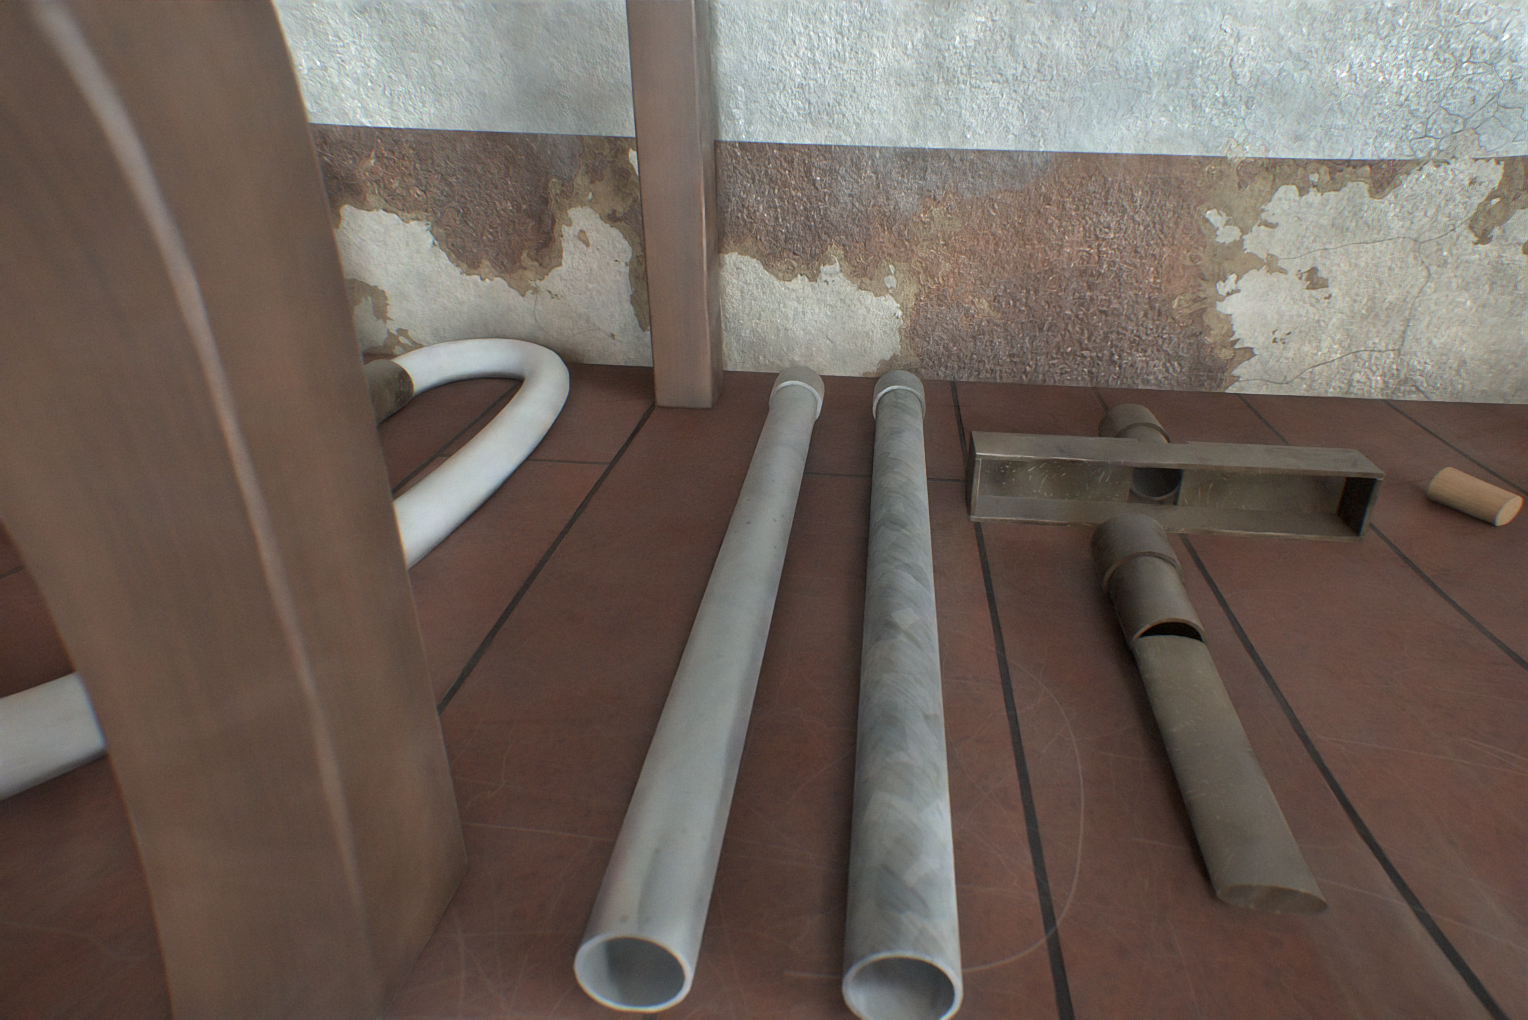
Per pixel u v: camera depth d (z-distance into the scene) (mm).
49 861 317
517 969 269
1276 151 673
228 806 226
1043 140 680
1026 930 284
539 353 702
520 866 301
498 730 360
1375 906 300
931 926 250
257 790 223
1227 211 693
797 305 746
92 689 211
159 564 196
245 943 245
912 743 313
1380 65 646
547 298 758
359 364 222
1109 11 642
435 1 666
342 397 216
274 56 190
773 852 309
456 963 271
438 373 698
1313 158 674
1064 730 368
